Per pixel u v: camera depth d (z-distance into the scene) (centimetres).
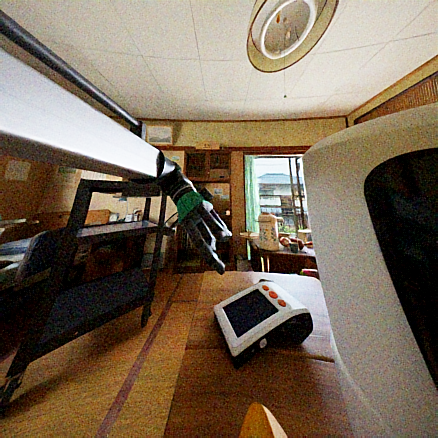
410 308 10.6
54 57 17.5
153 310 142.8
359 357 12.6
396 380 11.2
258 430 10.6
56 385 103.2
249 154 274.3
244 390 18.5
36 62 198.0
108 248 204.8
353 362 13.0
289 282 37.8
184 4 133.5
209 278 38.0
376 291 11.5
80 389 98.9
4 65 12.7
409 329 10.7
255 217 247.9
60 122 15.0
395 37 168.4
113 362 107.8
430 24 163.7
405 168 11.3
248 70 183.7
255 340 21.1
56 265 103.3
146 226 141.2
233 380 19.2
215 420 16.8
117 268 195.0
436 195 10.6
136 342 117.1
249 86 205.9
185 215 30.2
